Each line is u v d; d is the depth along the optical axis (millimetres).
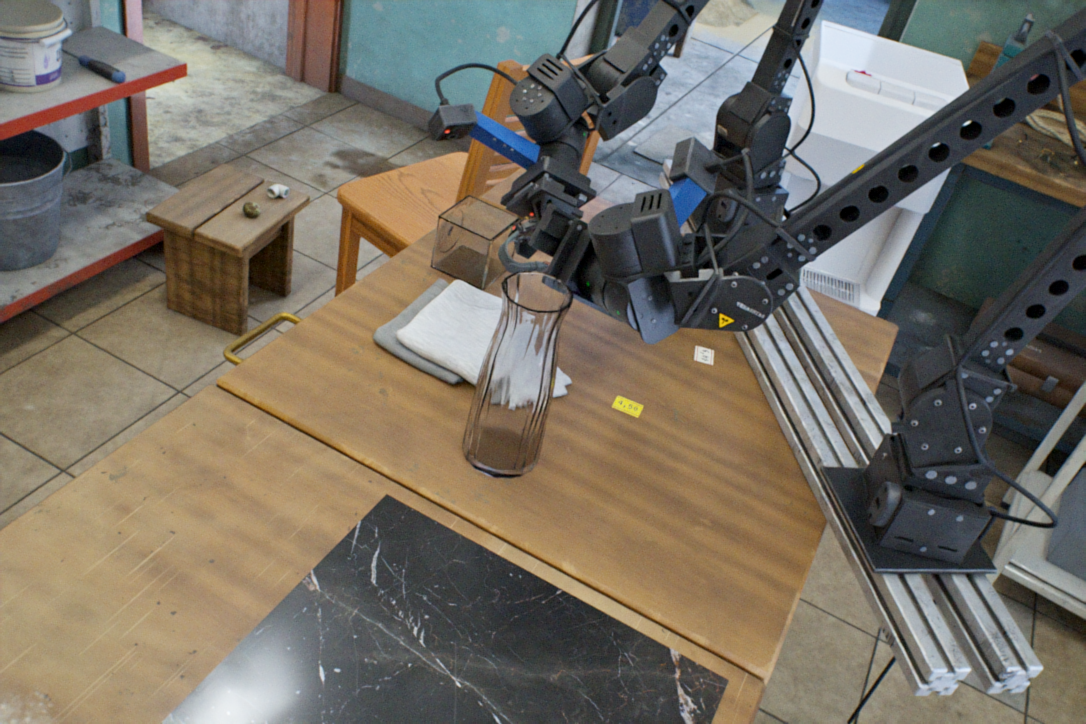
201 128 3275
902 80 1883
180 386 2292
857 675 2048
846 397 1141
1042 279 795
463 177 1953
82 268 2332
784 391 1129
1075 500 2270
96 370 2274
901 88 1844
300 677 752
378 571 847
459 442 999
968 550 965
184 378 2316
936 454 883
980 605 917
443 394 1053
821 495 1037
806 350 1245
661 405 1119
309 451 945
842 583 2249
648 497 995
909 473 917
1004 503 2585
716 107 4442
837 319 1356
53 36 2124
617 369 1155
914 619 885
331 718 731
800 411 1098
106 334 2379
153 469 886
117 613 764
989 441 2823
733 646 868
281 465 923
